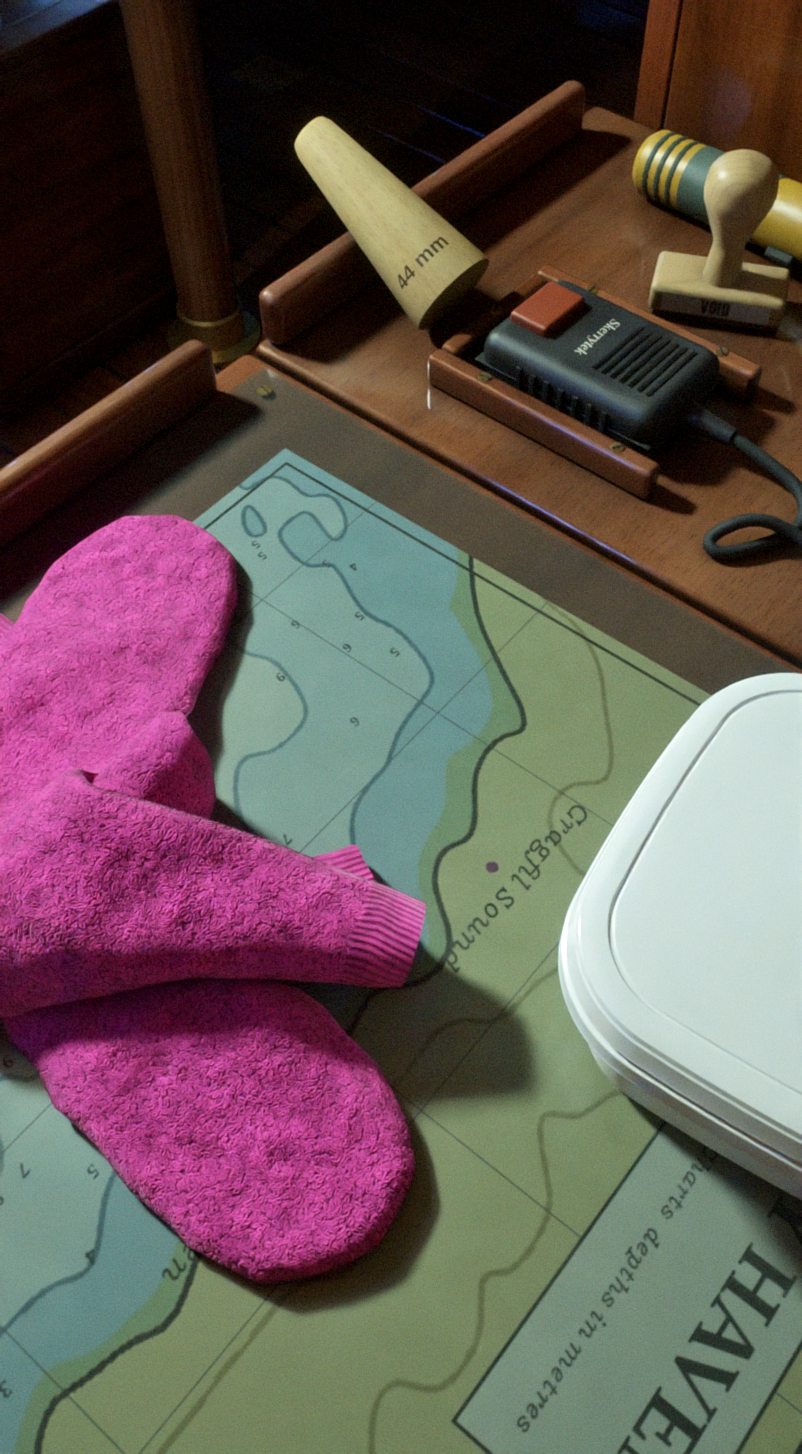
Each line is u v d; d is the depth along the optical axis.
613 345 0.558
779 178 0.618
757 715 0.390
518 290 0.601
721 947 0.344
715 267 0.592
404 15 2.529
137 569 0.508
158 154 1.675
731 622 0.509
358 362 0.597
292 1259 0.358
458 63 2.422
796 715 0.389
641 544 0.529
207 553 0.513
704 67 0.669
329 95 2.361
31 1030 0.396
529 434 0.562
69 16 1.573
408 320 0.615
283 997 0.390
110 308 1.888
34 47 1.547
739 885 0.355
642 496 0.541
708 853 0.361
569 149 0.699
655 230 0.655
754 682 0.398
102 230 1.797
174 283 1.869
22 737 0.451
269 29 2.502
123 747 0.447
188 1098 0.380
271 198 2.172
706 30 0.655
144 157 1.785
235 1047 0.382
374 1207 0.365
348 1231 0.361
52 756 0.447
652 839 0.365
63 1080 0.387
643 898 0.354
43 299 1.781
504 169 0.664
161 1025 0.385
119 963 0.378
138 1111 0.380
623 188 0.677
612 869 0.360
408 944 0.386
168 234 1.783
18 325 1.771
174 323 1.969
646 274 0.634
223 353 1.924
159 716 0.413
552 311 0.565
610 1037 0.341
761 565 0.522
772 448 0.561
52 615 0.491
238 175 2.213
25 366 1.821
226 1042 0.383
